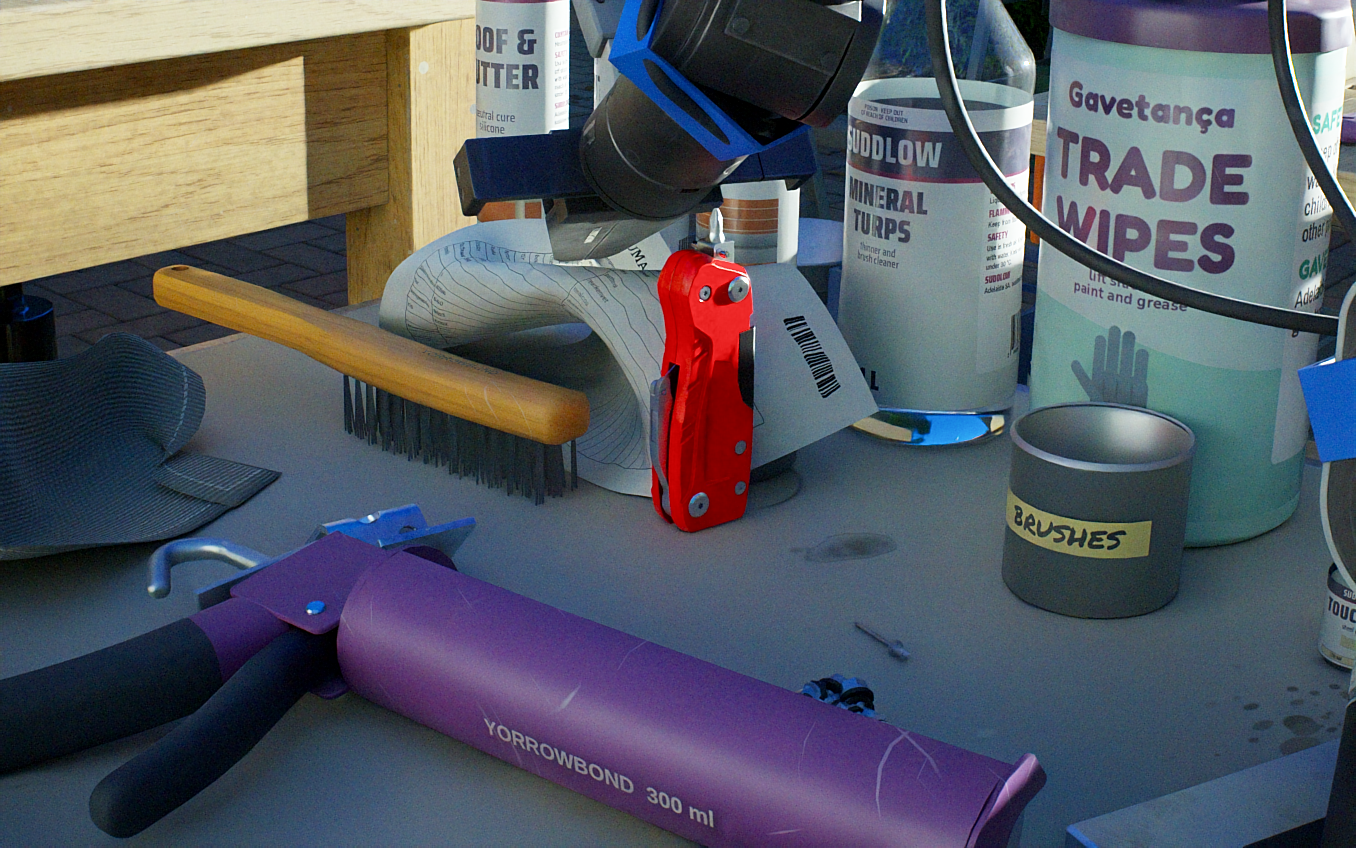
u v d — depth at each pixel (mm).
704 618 658
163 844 499
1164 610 667
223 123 1094
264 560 621
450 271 818
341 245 3791
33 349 1462
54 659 604
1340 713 588
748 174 768
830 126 4884
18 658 603
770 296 778
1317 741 570
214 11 993
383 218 1214
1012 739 574
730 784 476
